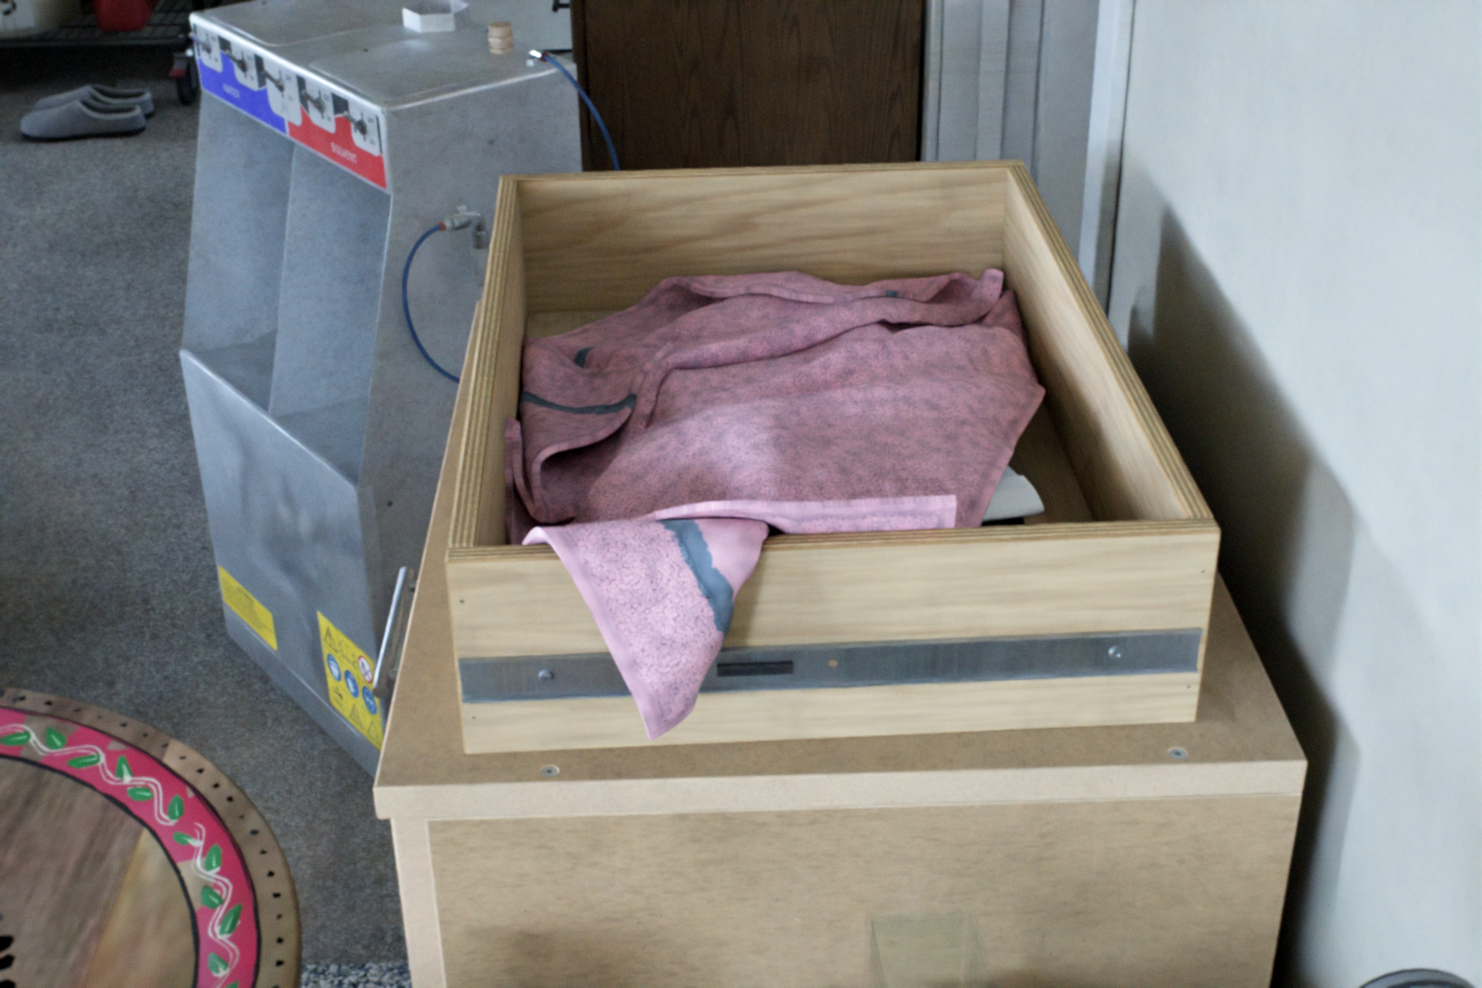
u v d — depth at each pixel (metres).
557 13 4.807
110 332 3.431
